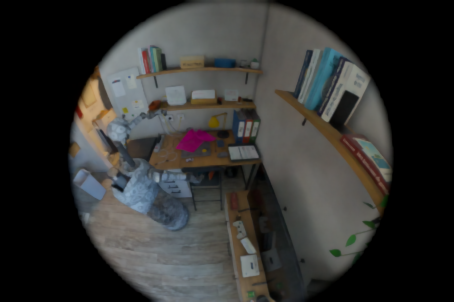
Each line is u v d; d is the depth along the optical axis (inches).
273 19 23.38
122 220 49.14
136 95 39.40
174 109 40.57
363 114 10.54
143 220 51.99
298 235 25.61
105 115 65.45
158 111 33.31
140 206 26.00
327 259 15.24
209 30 28.40
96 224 42.47
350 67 7.40
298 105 15.23
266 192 26.42
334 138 10.07
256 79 44.44
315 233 20.01
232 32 29.85
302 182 25.36
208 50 33.80
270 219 24.42
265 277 25.42
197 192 67.46
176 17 22.61
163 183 50.30
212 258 44.56
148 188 27.93
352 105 10.69
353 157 8.28
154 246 44.29
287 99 17.21
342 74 8.70
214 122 44.15
